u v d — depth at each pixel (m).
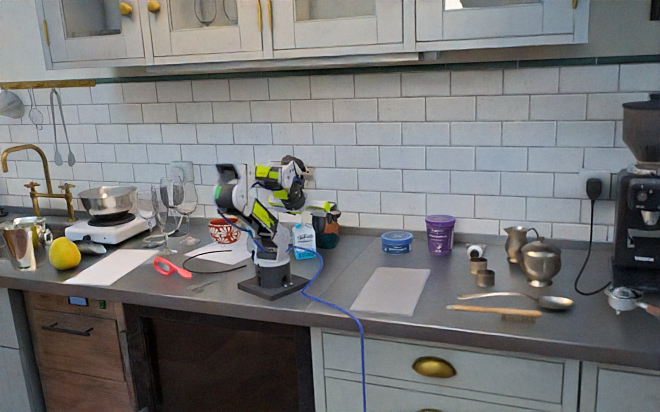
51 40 1.972
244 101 2.127
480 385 1.415
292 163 1.660
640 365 1.245
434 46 1.534
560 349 1.298
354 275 1.726
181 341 1.955
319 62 1.711
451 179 1.927
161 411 1.922
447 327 1.385
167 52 1.824
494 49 1.784
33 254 1.916
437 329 1.391
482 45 1.491
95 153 2.431
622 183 1.536
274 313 1.547
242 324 1.661
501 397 1.404
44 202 2.604
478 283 1.606
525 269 1.571
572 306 1.423
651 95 1.501
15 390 2.052
